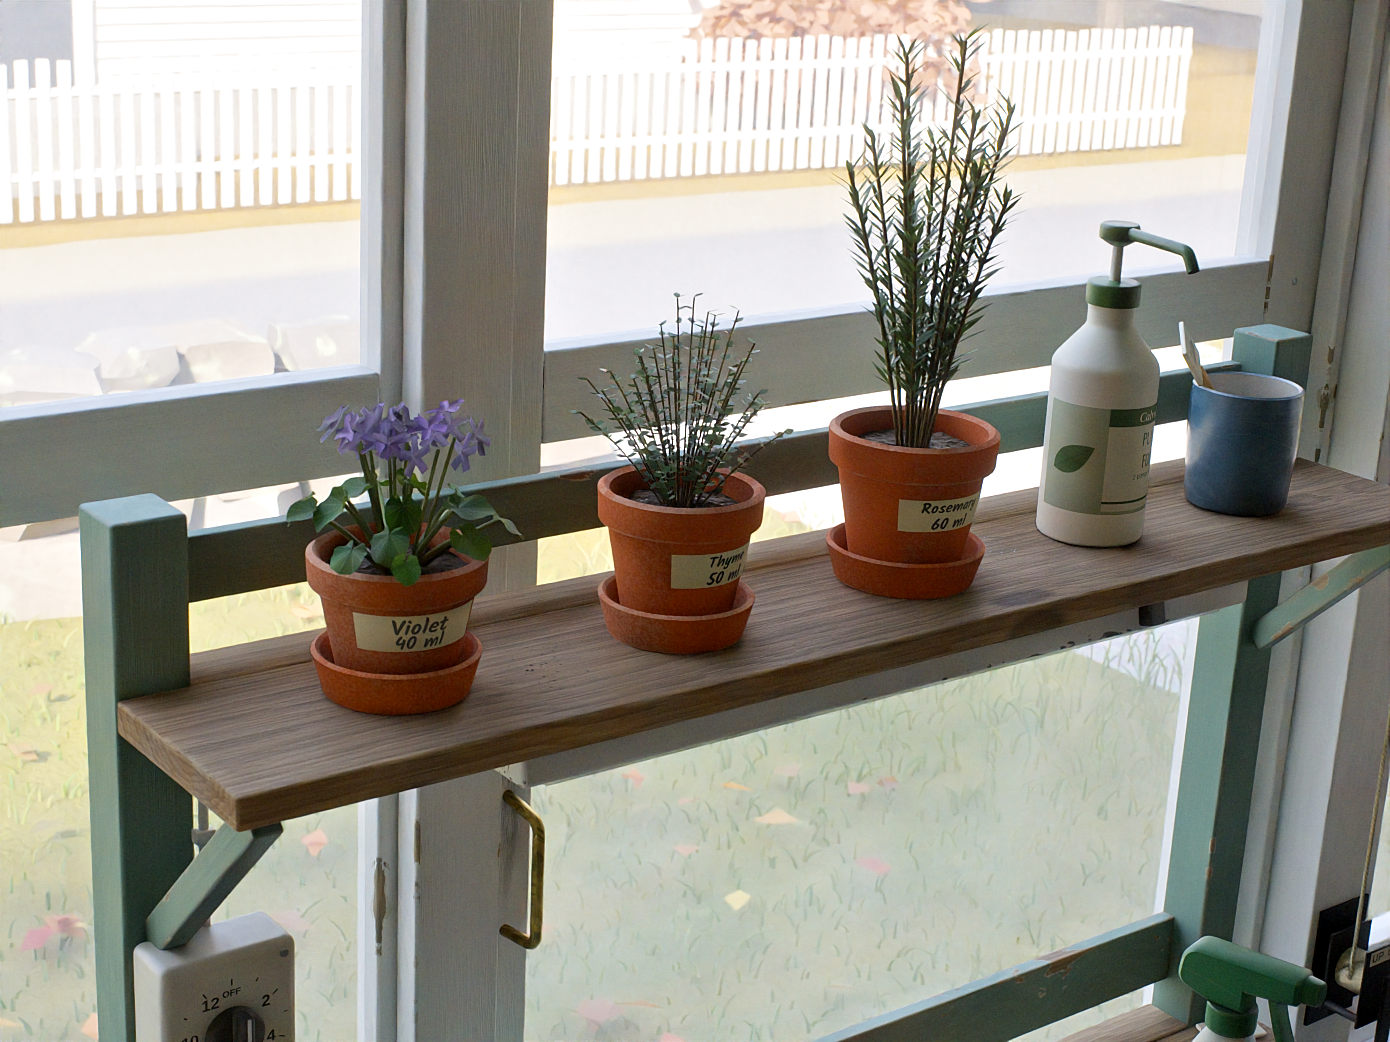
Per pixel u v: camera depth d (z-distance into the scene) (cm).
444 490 138.1
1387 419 197.3
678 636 133.9
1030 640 151.0
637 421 130.4
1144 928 192.4
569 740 125.3
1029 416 166.7
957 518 145.2
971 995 180.7
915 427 147.5
